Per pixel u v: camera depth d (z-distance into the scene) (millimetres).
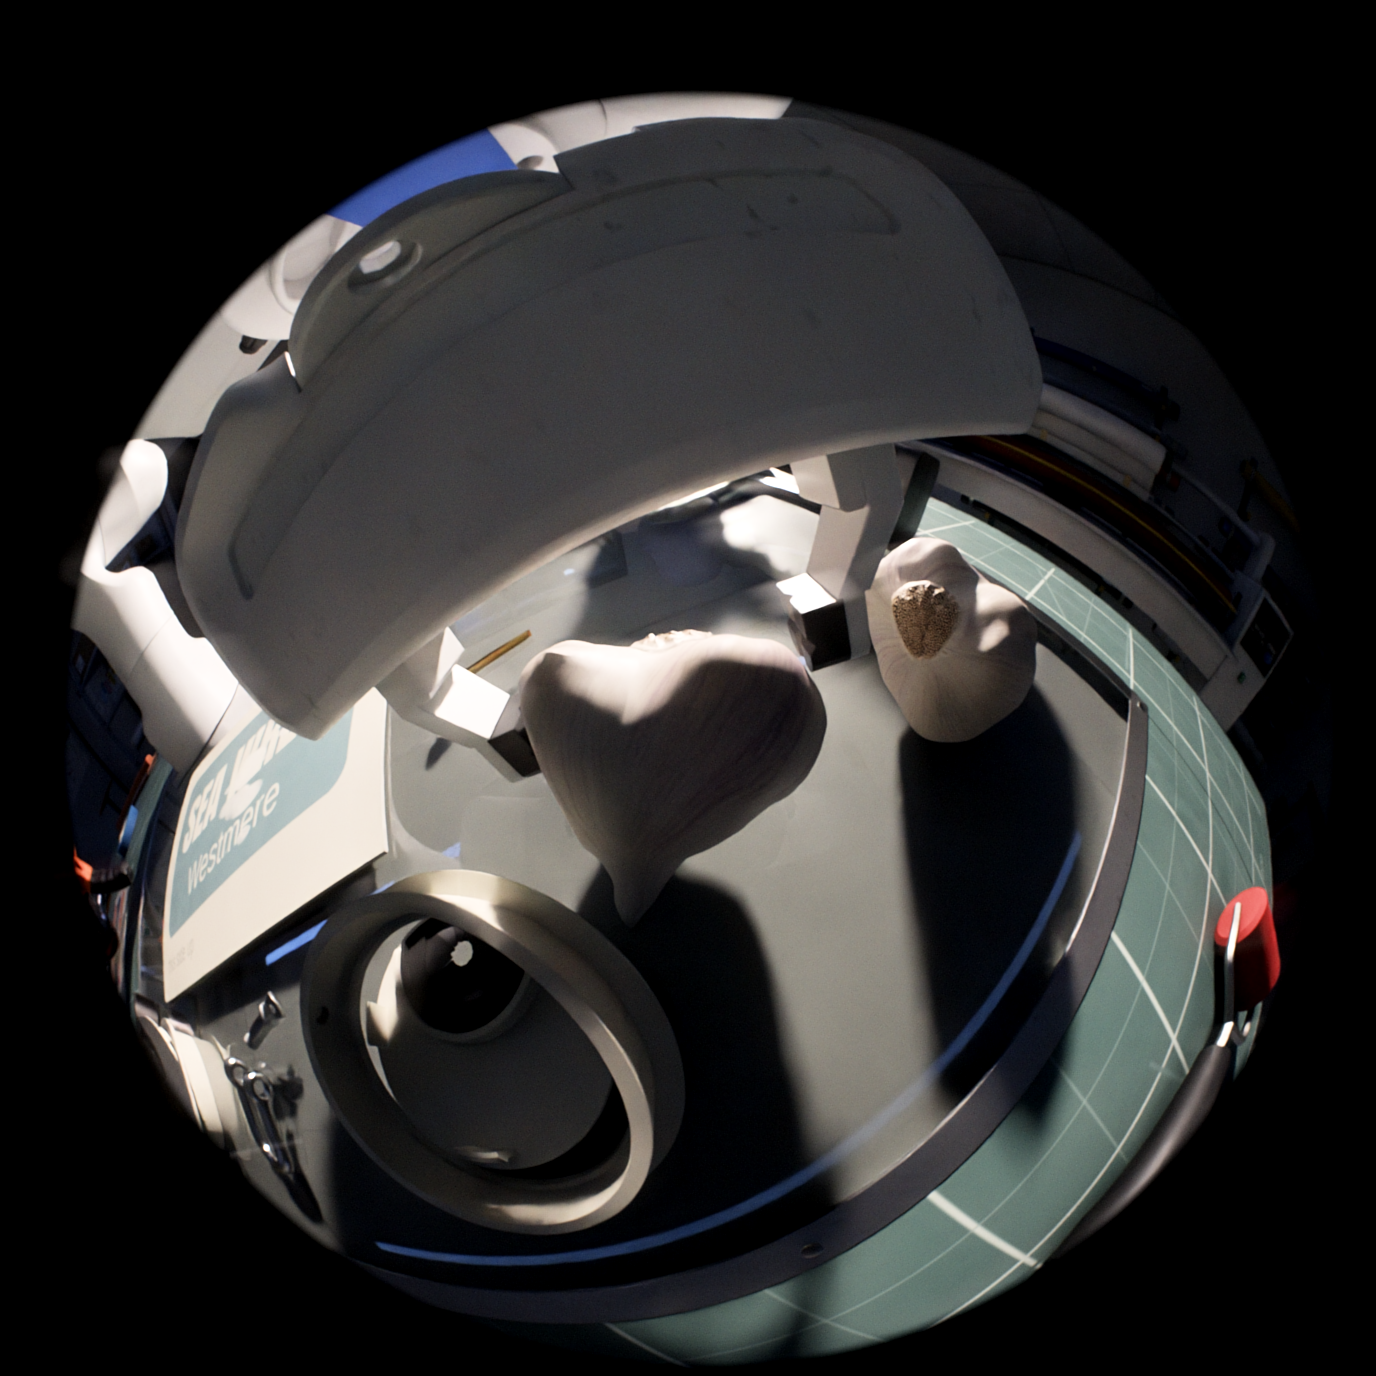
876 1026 67
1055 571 217
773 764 59
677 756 58
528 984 61
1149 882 59
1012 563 213
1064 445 631
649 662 67
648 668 65
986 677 77
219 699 160
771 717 57
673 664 62
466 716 78
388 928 55
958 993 67
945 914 83
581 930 65
